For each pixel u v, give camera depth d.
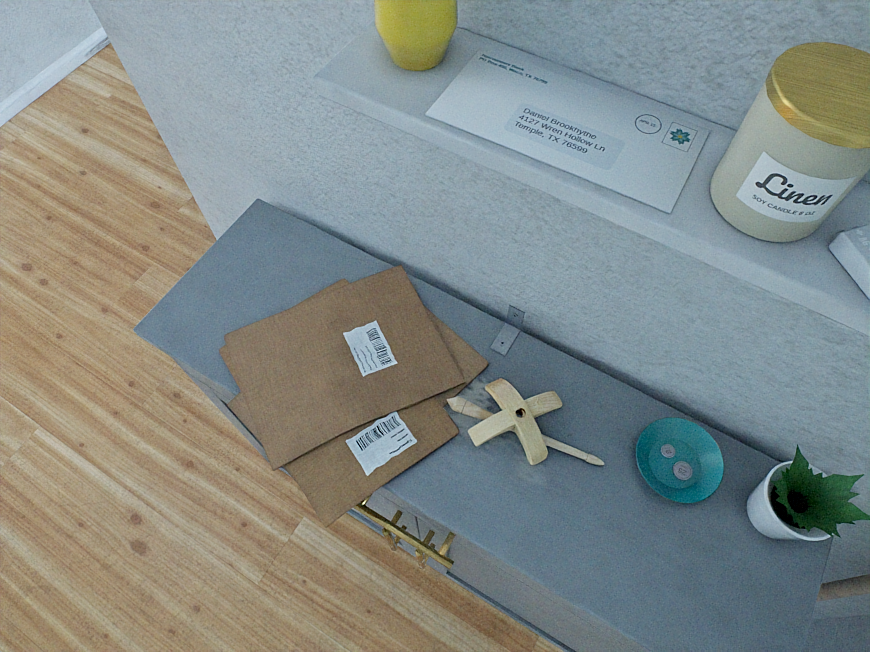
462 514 0.723
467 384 0.801
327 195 0.876
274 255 0.912
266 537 1.474
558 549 0.702
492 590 1.147
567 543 0.705
